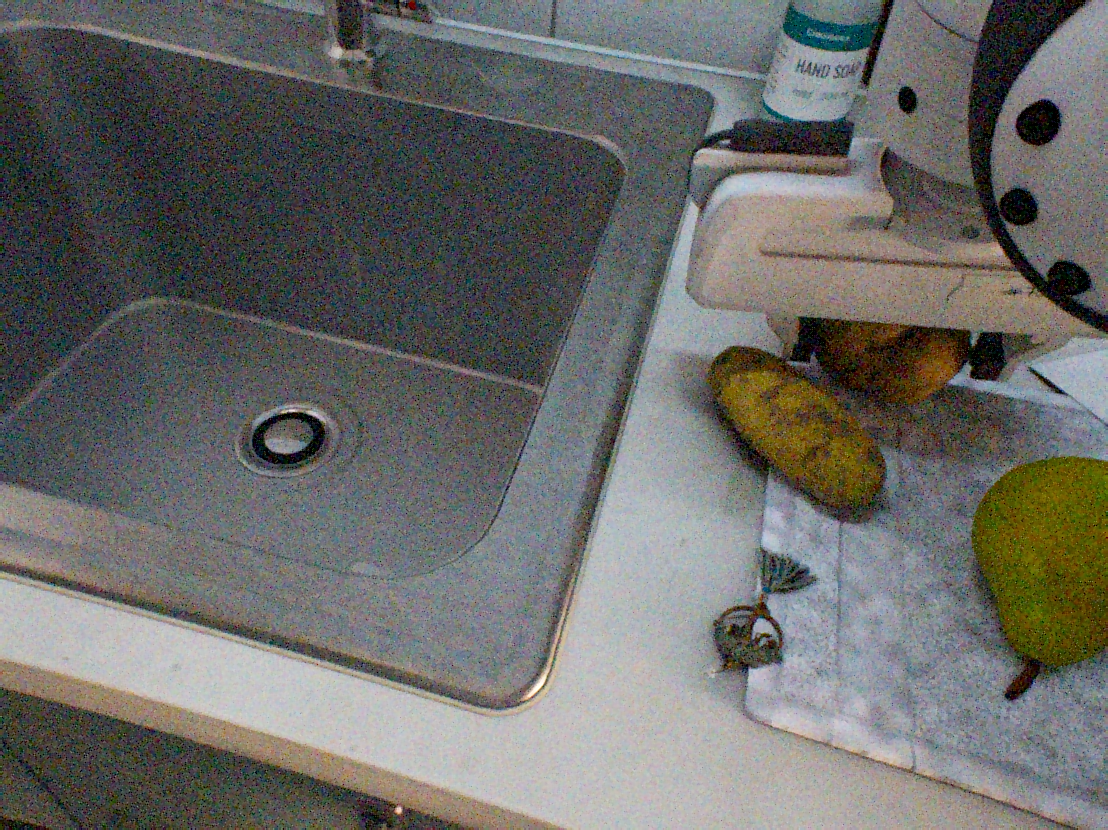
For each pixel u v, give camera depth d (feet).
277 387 2.547
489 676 1.059
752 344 1.546
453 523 2.234
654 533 1.239
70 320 2.567
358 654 1.071
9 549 1.154
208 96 2.270
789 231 1.133
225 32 2.284
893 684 1.082
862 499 1.216
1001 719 1.062
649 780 0.997
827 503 1.246
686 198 1.869
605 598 1.159
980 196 0.568
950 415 1.424
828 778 1.012
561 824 0.960
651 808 0.976
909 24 0.875
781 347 1.388
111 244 2.624
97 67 2.307
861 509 1.273
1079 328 1.168
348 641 1.082
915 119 0.911
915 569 1.204
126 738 1.399
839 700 1.063
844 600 1.162
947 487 1.313
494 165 2.163
